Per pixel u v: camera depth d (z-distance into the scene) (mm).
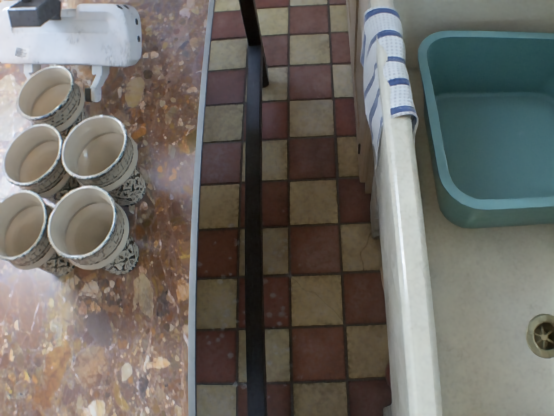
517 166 860
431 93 746
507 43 805
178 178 604
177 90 654
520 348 749
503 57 834
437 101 910
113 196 550
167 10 712
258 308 1212
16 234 506
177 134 628
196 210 610
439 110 903
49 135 521
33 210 510
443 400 722
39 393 507
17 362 519
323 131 1651
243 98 1704
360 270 1477
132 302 547
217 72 1749
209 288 1458
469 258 803
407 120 648
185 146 621
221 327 1416
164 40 689
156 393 510
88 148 537
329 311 1432
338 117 1671
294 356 1386
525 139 881
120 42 530
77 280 556
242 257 1492
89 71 671
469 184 847
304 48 1785
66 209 483
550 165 862
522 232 819
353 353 1388
